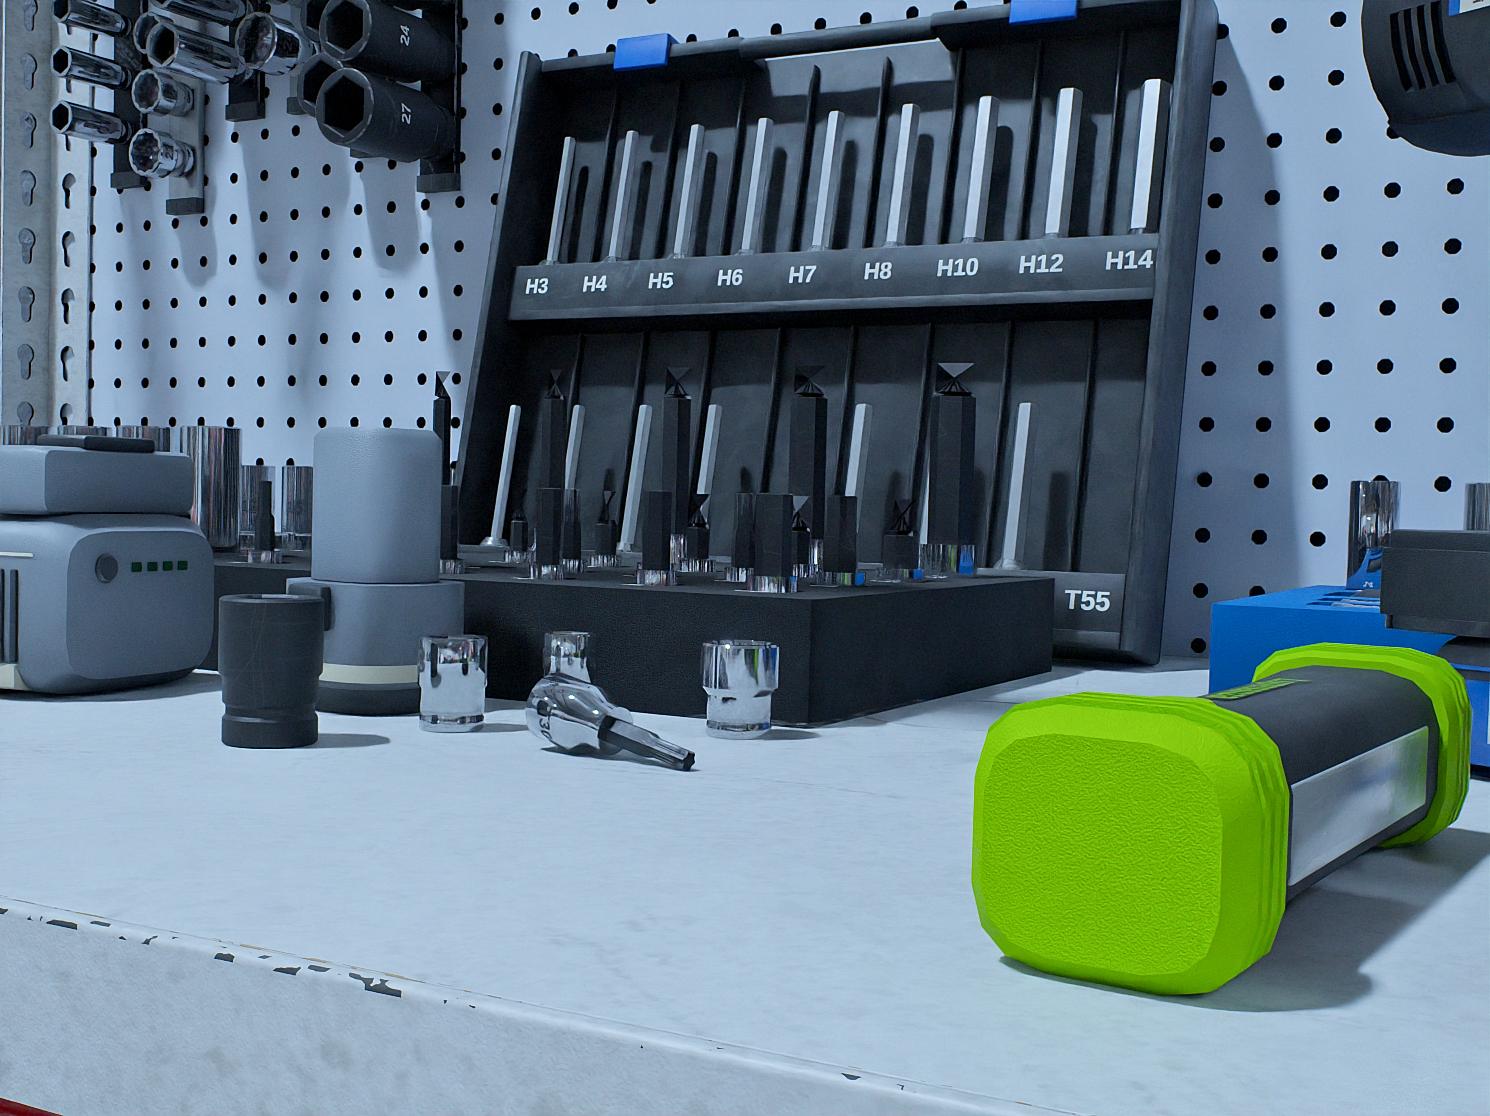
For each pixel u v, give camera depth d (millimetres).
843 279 799
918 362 801
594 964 241
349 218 1018
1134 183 751
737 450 838
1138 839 230
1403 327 736
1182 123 722
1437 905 292
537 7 950
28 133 1252
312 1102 234
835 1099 196
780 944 255
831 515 577
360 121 941
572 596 534
